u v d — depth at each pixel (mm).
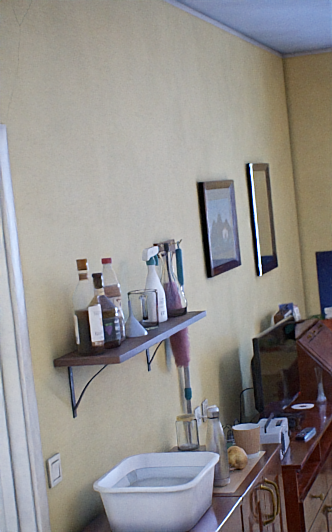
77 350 3342
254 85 6295
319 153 7235
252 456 3900
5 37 3045
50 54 3353
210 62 5318
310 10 5466
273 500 3731
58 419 3200
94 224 3610
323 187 7251
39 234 3169
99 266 3625
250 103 6150
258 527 3666
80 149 3538
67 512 3212
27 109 3154
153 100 4357
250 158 6039
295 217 7263
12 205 2976
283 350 5324
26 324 3006
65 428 3245
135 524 3153
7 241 2940
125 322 3563
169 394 4266
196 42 5086
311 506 4643
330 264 7286
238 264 5426
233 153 5647
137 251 4020
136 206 4048
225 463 3567
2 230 2934
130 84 4089
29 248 3093
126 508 3148
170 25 4680
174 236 4497
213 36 5419
